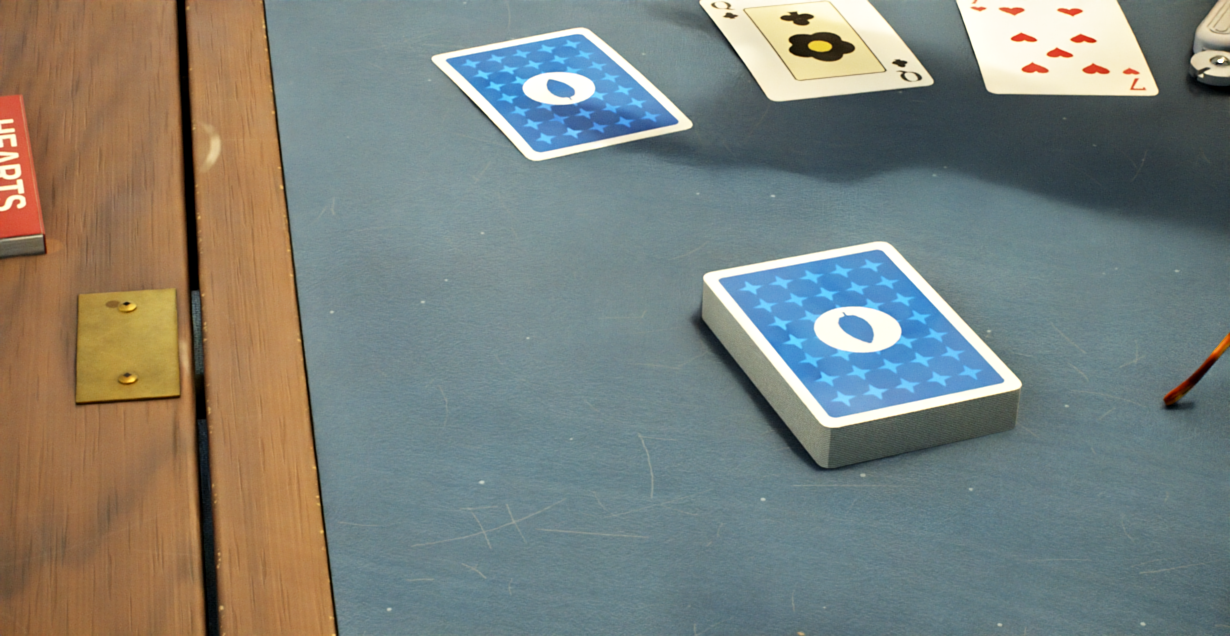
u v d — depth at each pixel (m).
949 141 0.876
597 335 0.762
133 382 0.731
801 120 0.886
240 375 0.738
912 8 0.969
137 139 0.862
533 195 0.835
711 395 0.736
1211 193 0.849
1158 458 0.714
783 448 0.713
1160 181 0.855
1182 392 0.734
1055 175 0.857
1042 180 0.853
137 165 0.846
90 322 0.759
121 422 0.716
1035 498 0.696
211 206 0.823
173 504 0.683
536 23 0.948
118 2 0.956
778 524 0.683
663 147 0.866
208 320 0.763
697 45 0.936
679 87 0.906
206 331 0.758
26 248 0.792
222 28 0.938
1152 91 0.913
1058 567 0.669
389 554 0.667
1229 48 0.930
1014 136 0.880
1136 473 0.707
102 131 0.866
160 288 0.779
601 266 0.797
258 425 0.716
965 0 0.975
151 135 0.864
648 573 0.663
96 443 0.706
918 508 0.690
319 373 0.740
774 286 0.762
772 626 0.645
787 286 0.763
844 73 0.917
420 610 0.647
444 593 0.653
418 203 0.828
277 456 0.703
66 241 0.802
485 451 0.708
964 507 0.691
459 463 0.703
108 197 0.827
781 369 0.723
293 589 0.652
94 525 0.674
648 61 0.923
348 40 0.932
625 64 0.917
